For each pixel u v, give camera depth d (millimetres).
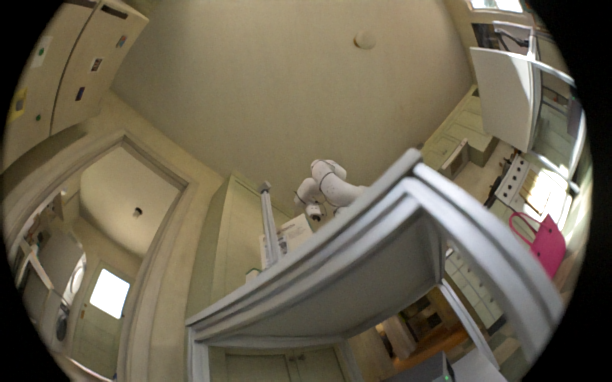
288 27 1330
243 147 1918
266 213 457
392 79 1825
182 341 526
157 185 1858
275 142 1977
